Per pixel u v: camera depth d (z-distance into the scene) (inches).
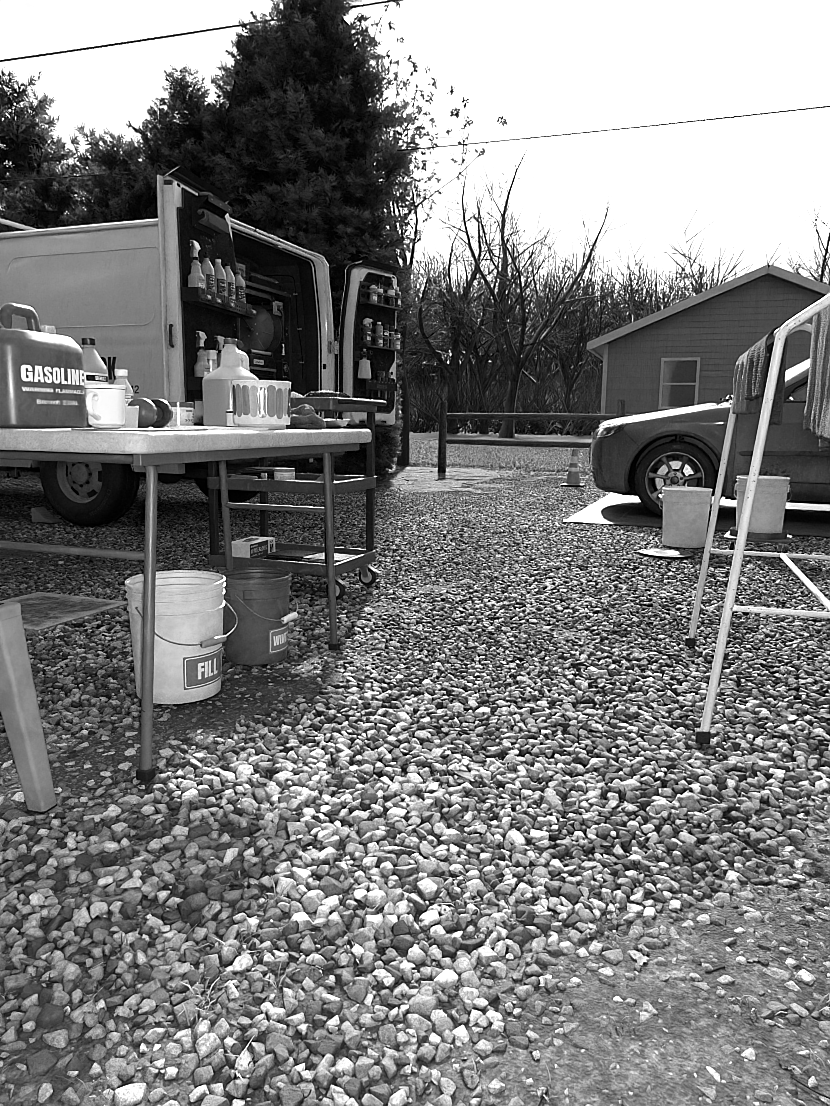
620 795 68.24
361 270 266.02
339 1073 38.45
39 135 546.87
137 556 67.20
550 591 150.28
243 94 382.38
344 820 62.46
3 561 170.54
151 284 208.74
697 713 86.39
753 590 153.03
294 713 85.62
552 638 116.39
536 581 159.14
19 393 68.77
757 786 69.74
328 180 358.33
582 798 66.76
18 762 61.34
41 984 43.98
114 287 212.91
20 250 226.82
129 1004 42.48
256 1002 43.09
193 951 46.76
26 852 57.66
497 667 102.36
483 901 52.23
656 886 54.47
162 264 172.77
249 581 98.20
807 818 64.03
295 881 54.81
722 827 62.08
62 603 132.20
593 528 238.00
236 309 192.86
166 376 176.57
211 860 56.16
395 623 124.38
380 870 55.53
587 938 48.54
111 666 100.38
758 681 97.62
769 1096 37.07
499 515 269.54
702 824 62.86
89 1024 41.24
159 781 69.02
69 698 88.60
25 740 60.60
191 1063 38.61
